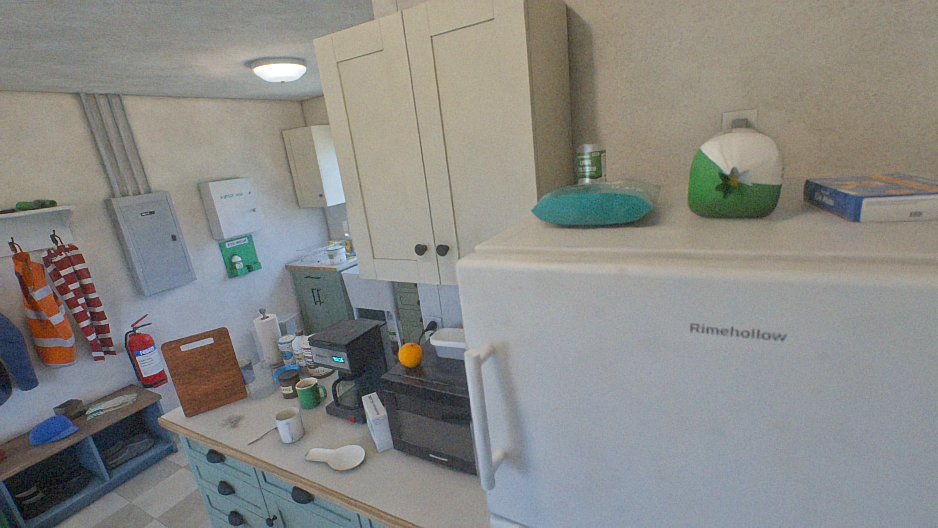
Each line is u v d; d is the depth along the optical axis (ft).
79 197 8.994
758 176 1.933
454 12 3.087
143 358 9.687
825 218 1.908
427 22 3.209
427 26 3.219
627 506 1.951
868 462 1.426
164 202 10.114
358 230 4.222
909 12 2.705
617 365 1.760
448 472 4.087
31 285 8.199
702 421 1.658
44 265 8.560
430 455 4.170
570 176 3.945
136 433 10.035
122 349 9.770
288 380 5.624
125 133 9.656
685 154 3.545
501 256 1.972
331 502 4.359
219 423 5.341
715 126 3.385
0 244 7.968
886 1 2.738
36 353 8.509
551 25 3.326
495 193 3.399
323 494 4.083
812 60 2.993
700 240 1.801
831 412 1.433
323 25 6.400
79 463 9.130
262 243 12.745
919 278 1.234
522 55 2.947
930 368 1.271
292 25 6.229
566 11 3.649
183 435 5.353
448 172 3.536
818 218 1.922
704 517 1.780
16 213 7.631
